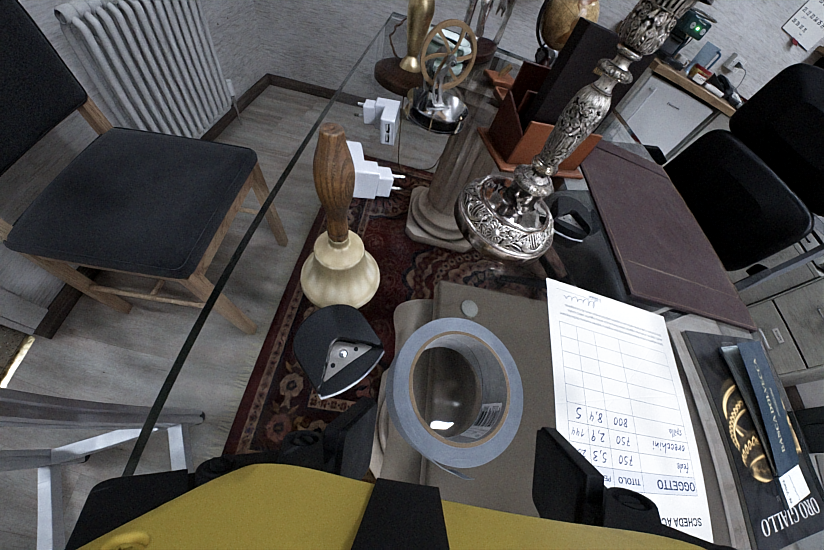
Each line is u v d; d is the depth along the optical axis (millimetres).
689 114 1129
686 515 208
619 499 57
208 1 1030
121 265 467
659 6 143
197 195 575
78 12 524
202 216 555
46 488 449
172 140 642
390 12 1334
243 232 1085
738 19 1067
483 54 697
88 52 642
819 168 536
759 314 1319
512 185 300
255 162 712
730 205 741
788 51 1100
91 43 570
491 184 328
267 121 1503
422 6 399
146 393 717
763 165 659
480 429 192
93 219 484
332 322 206
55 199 476
